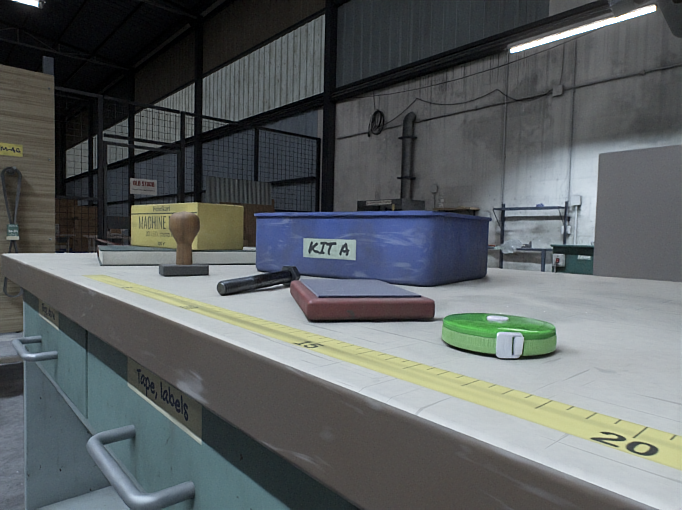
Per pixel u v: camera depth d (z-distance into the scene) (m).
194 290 0.395
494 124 5.604
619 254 2.665
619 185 2.661
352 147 7.472
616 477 0.099
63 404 0.910
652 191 2.537
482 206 5.741
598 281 0.580
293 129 8.653
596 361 0.194
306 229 0.548
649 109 4.404
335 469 0.159
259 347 0.204
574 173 4.921
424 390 0.152
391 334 0.237
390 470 0.140
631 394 0.153
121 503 0.912
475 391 0.151
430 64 6.135
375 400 0.146
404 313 0.270
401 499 0.137
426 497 0.130
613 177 2.684
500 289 0.461
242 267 0.670
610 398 0.148
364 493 0.149
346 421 0.154
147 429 0.383
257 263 0.599
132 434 0.404
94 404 0.505
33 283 0.608
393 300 0.270
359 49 7.285
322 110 8.021
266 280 0.407
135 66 15.065
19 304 2.030
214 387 0.226
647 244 2.558
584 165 4.846
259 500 0.254
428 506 0.129
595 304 0.368
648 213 2.553
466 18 5.867
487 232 0.578
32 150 2.032
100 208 5.841
